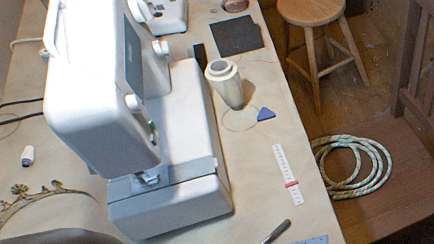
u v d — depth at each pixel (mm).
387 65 2123
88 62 503
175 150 676
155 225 643
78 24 548
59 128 465
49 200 713
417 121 1888
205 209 660
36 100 853
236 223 692
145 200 617
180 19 973
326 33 1957
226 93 790
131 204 612
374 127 1243
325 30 1936
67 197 718
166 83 740
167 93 752
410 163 1162
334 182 1118
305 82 2034
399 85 1162
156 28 969
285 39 1801
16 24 1095
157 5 975
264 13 2385
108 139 498
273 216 701
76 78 486
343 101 1957
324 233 684
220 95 800
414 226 1094
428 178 1132
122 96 499
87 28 543
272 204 716
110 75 495
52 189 727
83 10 566
